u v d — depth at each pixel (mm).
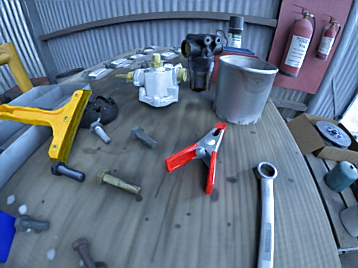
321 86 1198
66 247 97
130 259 98
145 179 161
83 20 1292
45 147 194
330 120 1052
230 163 180
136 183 157
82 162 176
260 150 196
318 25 860
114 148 198
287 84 1294
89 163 175
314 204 129
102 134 203
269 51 1236
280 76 1262
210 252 105
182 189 153
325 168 794
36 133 184
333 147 772
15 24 1052
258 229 117
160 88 255
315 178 749
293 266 87
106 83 397
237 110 228
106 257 97
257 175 160
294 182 154
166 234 117
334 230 497
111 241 108
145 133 223
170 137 217
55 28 1380
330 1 700
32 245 90
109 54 1561
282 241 105
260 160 182
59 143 172
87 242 104
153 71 246
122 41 1435
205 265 97
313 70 1124
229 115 241
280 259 94
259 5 986
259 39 1192
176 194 148
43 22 1321
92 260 91
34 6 1134
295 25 836
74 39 1461
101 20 1206
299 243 101
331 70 1057
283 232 112
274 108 291
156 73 236
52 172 146
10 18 972
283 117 1693
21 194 129
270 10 985
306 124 1013
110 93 340
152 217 129
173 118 255
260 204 136
